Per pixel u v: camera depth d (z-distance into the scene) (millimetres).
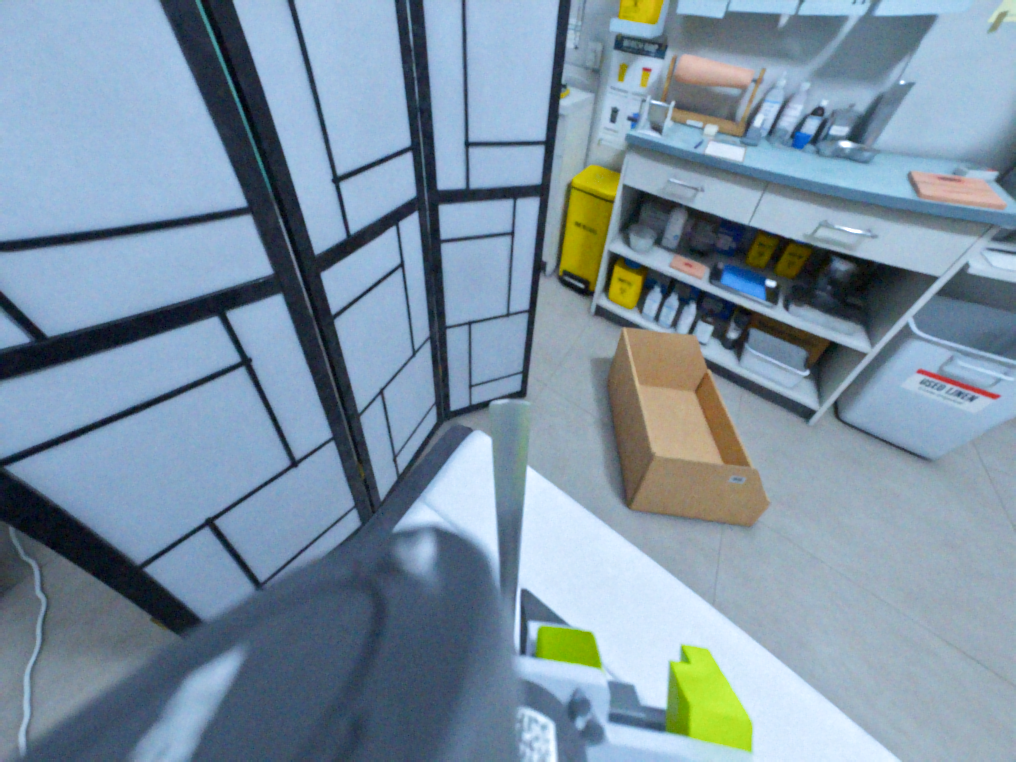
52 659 1060
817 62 1678
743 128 1778
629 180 1776
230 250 656
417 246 1091
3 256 517
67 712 1001
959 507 1635
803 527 1475
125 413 651
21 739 975
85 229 545
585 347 2044
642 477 1315
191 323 661
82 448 642
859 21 1589
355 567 51
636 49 1982
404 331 1146
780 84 1701
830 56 1655
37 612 1119
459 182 1080
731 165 1513
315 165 725
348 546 58
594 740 116
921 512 1594
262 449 857
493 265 1282
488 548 404
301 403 879
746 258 1983
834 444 1773
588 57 2055
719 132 1802
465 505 433
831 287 1800
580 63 2155
